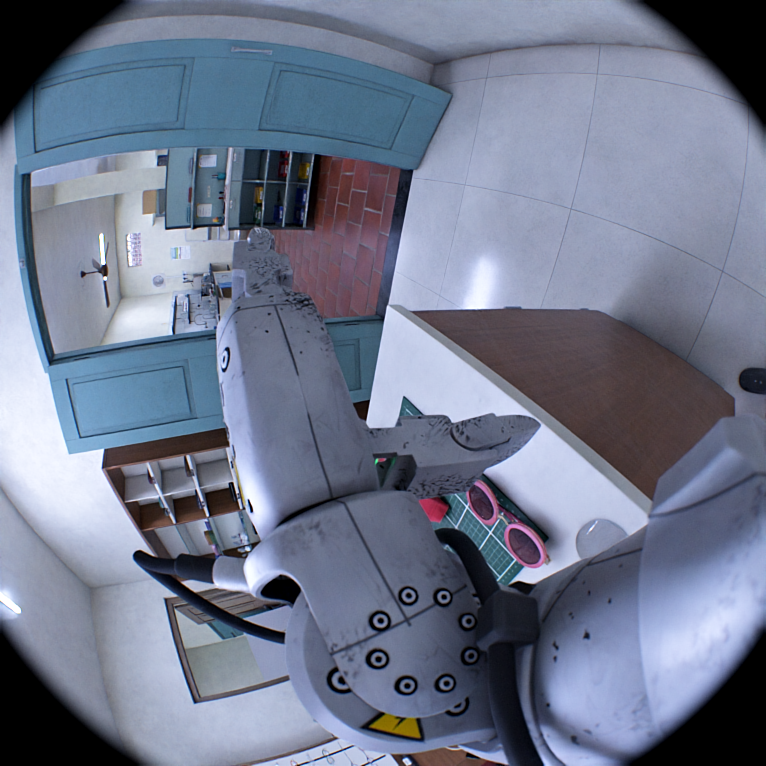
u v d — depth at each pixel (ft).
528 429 0.457
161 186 7.768
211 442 5.901
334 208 8.731
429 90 4.075
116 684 4.341
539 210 3.660
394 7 2.481
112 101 2.246
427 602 0.196
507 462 1.173
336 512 0.236
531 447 1.069
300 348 0.317
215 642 12.626
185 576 0.262
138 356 4.681
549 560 0.957
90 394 4.286
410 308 6.445
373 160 5.005
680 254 2.282
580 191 3.094
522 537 1.028
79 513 5.384
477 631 0.177
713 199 1.770
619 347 2.030
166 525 6.111
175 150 7.288
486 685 0.167
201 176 8.233
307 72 3.271
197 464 6.627
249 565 0.237
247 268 0.416
